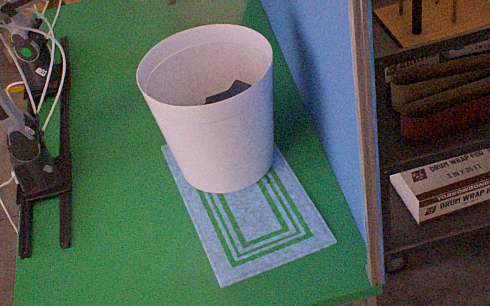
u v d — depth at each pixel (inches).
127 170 66.12
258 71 61.76
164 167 65.59
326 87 54.63
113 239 59.96
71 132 71.78
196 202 61.34
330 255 54.96
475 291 87.80
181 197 62.33
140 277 56.44
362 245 55.16
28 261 59.70
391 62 67.90
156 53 60.64
